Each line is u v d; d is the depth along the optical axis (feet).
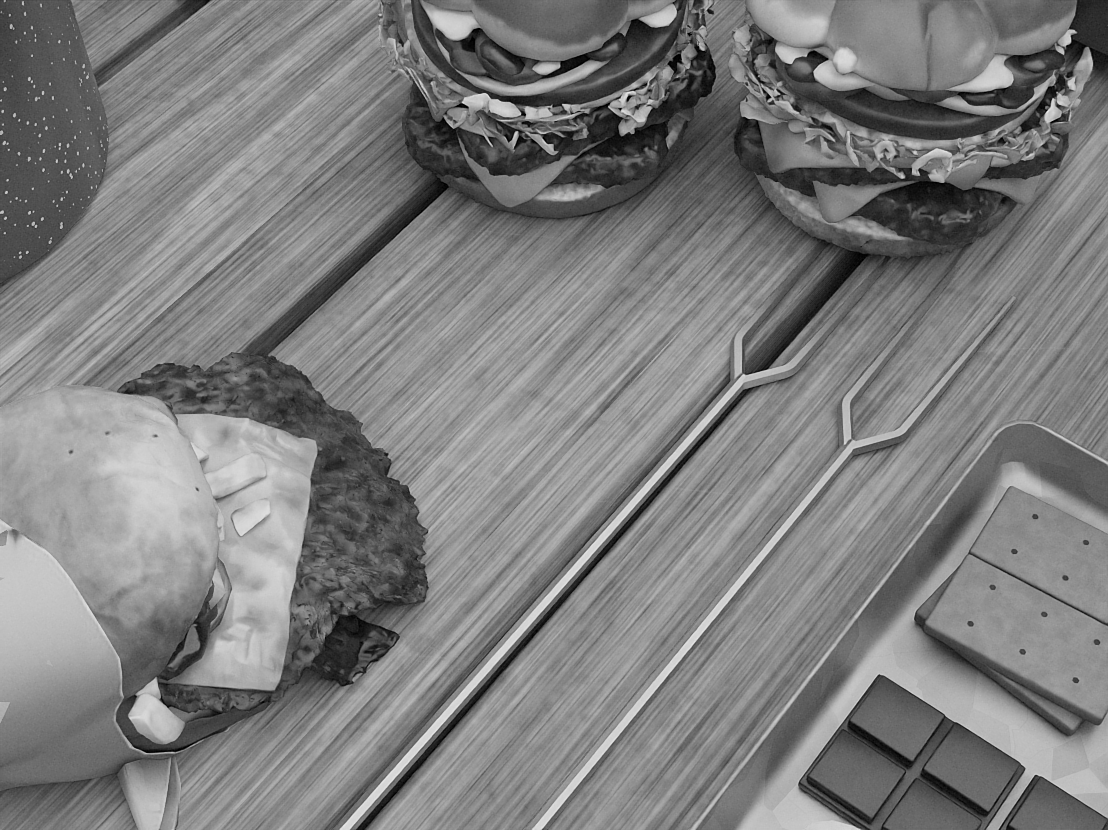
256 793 1.806
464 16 2.061
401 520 1.946
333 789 1.808
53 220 2.189
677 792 1.805
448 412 2.075
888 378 2.101
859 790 1.767
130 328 2.148
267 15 2.460
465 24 2.057
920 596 1.918
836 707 1.843
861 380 2.080
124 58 2.447
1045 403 2.079
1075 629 1.850
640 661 1.889
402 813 1.793
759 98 2.084
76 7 2.471
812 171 2.083
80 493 1.688
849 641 1.834
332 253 2.215
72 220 2.222
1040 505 1.937
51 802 1.802
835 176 2.075
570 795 1.784
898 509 1.997
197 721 1.788
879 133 2.044
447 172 2.215
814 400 2.083
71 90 2.171
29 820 1.791
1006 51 1.998
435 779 1.814
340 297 2.174
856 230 2.152
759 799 1.781
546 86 2.063
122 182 2.284
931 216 2.103
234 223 2.244
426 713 1.861
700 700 1.863
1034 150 2.052
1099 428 2.058
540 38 2.001
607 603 1.930
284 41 2.431
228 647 1.760
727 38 2.430
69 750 1.716
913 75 1.946
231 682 1.757
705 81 2.170
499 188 2.180
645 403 2.082
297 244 2.223
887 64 1.946
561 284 2.185
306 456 1.908
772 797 1.789
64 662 1.650
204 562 1.709
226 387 1.949
